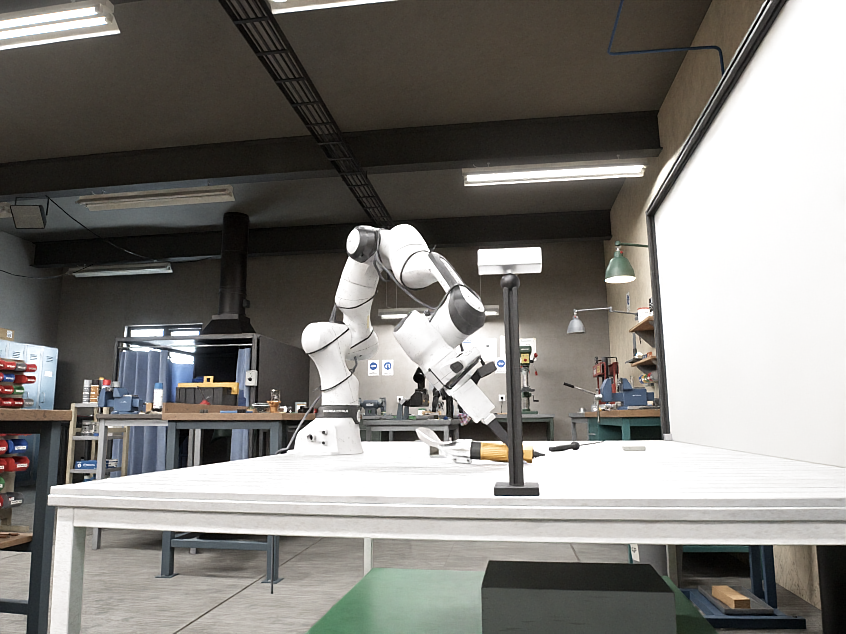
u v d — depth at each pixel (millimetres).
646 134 5066
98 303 9021
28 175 5905
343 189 6752
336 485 933
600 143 5111
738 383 1640
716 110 1700
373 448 2071
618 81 4582
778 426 1381
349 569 3462
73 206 7160
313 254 8646
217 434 7350
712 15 3663
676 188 2215
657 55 4240
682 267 2179
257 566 3531
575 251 8111
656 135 5052
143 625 2489
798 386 1271
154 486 912
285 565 3558
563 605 1216
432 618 1915
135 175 5719
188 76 4463
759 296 1471
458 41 4086
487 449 1328
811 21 1137
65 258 8541
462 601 2093
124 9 3697
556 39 4064
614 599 1201
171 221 7769
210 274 8828
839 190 1072
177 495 860
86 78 4452
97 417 4074
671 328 2378
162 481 986
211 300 8757
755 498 730
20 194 5809
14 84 4499
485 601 1243
